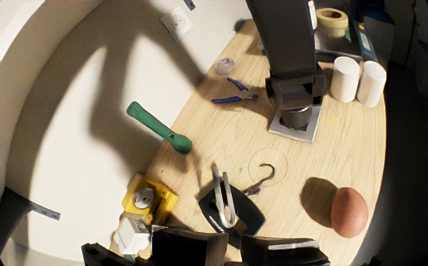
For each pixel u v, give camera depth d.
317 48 0.273
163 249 0.061
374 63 0.158
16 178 0.120
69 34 0.177
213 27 0.469
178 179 0.343
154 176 0.384
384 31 0.465
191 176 0.331
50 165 0.203
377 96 0.170
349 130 0.210
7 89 0.054
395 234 0.304
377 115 0.183
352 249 0.116
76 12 0.130
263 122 0.311
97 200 0.308
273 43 0.120
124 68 0.304
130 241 0.250
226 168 0.302
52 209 0.200
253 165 0.278
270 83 0.185
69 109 0.228
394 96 0.692
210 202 0.263
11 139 0.110
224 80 0.435
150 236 0.297
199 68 0.477
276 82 0.152
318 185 0.203
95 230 0.302
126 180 0.373
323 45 0.268
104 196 0.324
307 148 0.242
